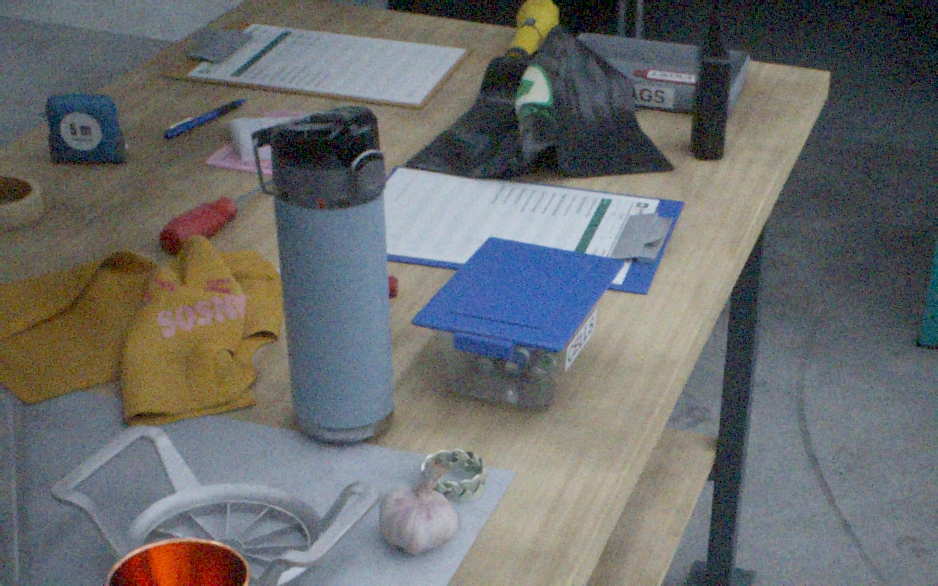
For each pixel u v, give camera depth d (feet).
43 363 4.404
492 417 4.333
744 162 5.940
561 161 5.687
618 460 4.195
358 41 6.732
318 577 3.694
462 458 4.070
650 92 6.282
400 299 4.867
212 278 4.684
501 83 6.248
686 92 6.257
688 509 7.261
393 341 4.648
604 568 6.850
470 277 4.451
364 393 4.074
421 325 4.226
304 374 4.039
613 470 4.153
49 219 5.168
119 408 4.245
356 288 3.903
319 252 3.825
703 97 5.786
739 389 7.483
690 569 8.342
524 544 3.858
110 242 5.060
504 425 4.303
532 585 3.725
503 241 4.656
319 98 6.203
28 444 4.075
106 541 3.599
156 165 5.576
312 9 7.082
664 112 6.314
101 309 4.590
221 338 4.459
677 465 7.561
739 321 7.283
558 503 4.012
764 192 5.720
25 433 4.116
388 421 4.192
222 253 5.030
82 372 4.377
